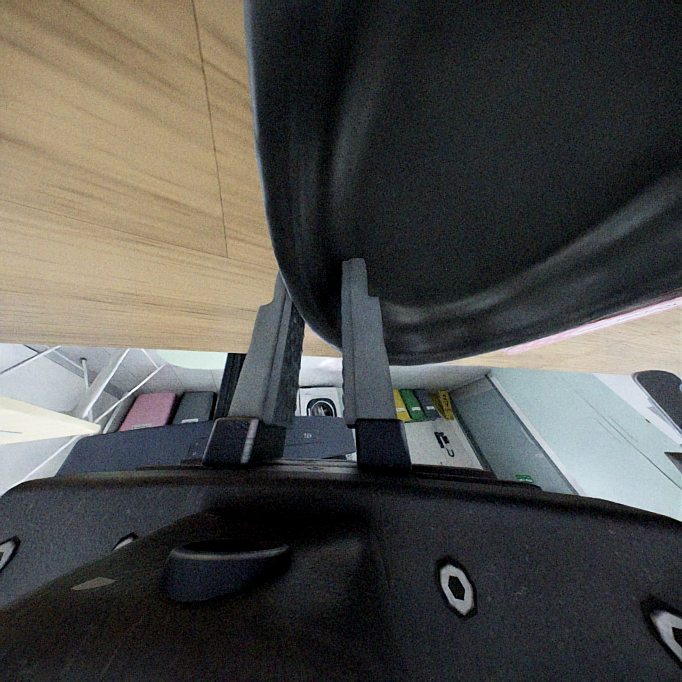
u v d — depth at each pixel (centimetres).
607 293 11.4
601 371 42.6
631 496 203.2
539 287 12.7
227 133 6.1
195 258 9.0
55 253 8.3
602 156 8.0
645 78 6.6
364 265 8.0
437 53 5.4
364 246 9.3
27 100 5.5
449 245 9.9
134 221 7.6
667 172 9.0
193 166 6.6
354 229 8.5
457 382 377.0
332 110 5.1
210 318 12.4
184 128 5.9
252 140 6.3
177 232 8.1
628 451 204.5
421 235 9.3
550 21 5.4
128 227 7.8
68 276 9.1
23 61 5.1
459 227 9.2
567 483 269.1
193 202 7.3
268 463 5.8
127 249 8.4
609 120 7.2
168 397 214.5
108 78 5.3
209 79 5.4
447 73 5.7
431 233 9.3
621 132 7.5
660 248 10.2
